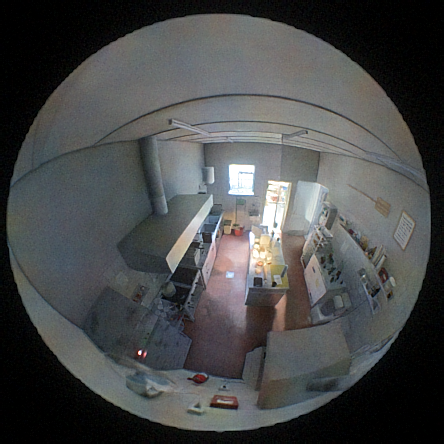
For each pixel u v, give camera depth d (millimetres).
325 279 2016
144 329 798
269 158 3734
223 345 1812
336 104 255
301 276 3110
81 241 766
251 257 2845
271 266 2560
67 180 548
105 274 1032
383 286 610
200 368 1337
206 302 2750
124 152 1177
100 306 771
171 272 1223
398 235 556
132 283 1458
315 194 3789
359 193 1639
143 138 1274
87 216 839
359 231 1664
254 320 2266
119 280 1231
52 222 434
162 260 1144
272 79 261
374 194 1172
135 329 691
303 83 219
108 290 970
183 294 2138
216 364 1430
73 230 675
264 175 4068
